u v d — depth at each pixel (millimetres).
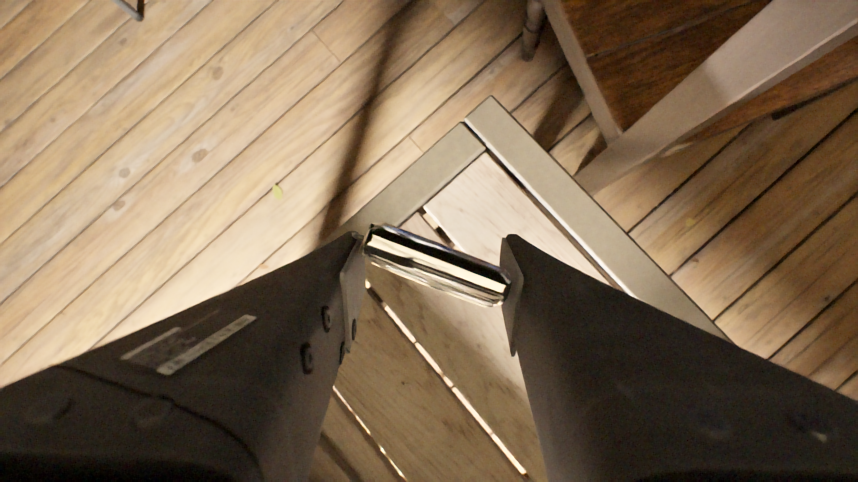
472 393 425
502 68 1233
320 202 1241
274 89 1297
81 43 1387
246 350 67
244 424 55
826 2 344
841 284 1076
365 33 1288
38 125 1366
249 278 1236
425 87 1249
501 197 445
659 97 772
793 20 377
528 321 92
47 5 1418
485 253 440
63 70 1381
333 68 1287
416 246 96
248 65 1316
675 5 782
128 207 1301
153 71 1347
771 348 1076
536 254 108
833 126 1123
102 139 1337
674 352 68
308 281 91
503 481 413
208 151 1295
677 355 67
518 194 444
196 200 1281
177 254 1267
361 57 1281
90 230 1305
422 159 457
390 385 434
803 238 1099
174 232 1276
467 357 430
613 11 791
